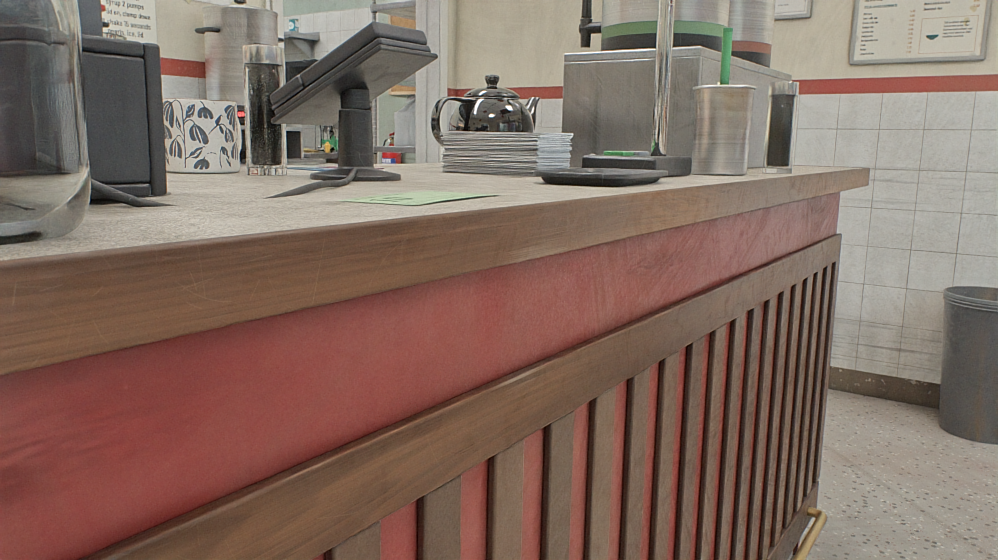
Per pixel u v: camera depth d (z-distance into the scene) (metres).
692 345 1.021
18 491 0.338
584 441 0.801
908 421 2.870
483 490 0.650
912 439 2.694
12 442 0.333
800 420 1.678
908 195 2.978
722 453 1.208
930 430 2.783
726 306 1.112
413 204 0.539
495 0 3.903
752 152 1.532
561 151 1.043
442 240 0.475
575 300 0.750
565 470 0.752
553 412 0.712
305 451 0.476
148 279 0.316
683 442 1.044
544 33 3.771
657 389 0.956
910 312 3.025
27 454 0.339
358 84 0.834
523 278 0.666
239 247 0.352
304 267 0.385
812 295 1.632
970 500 2.236
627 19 1.339
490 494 0.652
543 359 0.710
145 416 0.384
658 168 1.023
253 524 0.433
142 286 0.315
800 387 1.599
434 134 1.218
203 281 0.338
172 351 0.393
